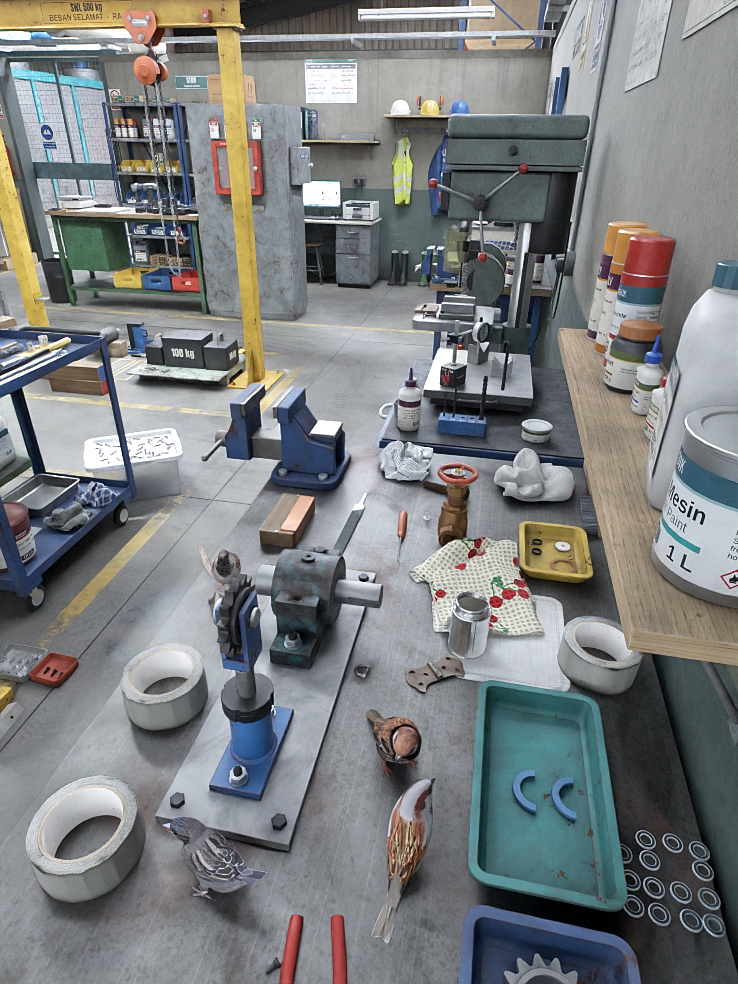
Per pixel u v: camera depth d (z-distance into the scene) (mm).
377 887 605
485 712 766
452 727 772
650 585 512
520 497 1256
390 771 716
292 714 765
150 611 2302
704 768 693
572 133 1952
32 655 2088
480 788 667
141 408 4034
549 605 974
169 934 568
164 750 738
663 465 595
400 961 551
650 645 469
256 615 614
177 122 7050
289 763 711
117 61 7269
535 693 785
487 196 2066
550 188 2065
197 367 4462
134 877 611
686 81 1099
